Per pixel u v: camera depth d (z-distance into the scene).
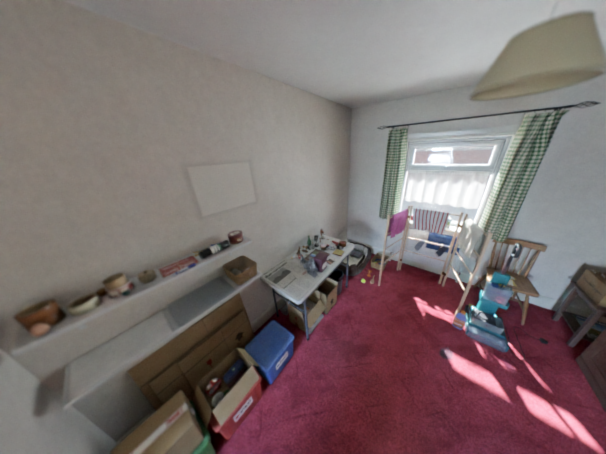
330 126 2.395
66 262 0.851
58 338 0.879
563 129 1.654
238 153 1.431
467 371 1.577
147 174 1.019
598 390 1.386
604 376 1.374
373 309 2.225
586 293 1.681
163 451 0.907
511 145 1.822
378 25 0.932
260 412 1.380
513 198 1.888
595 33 0.540
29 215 0.748
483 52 1.250
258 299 1.964
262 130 1.565
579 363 1.582
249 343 1.624
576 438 1.198
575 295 1.828
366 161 2.900
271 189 1.788
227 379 1.316
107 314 1.004
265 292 2.032
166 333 1.053
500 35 1.062
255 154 1.558
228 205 1.454
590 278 1.677
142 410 1.252
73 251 0.861
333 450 1.191
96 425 1.066
